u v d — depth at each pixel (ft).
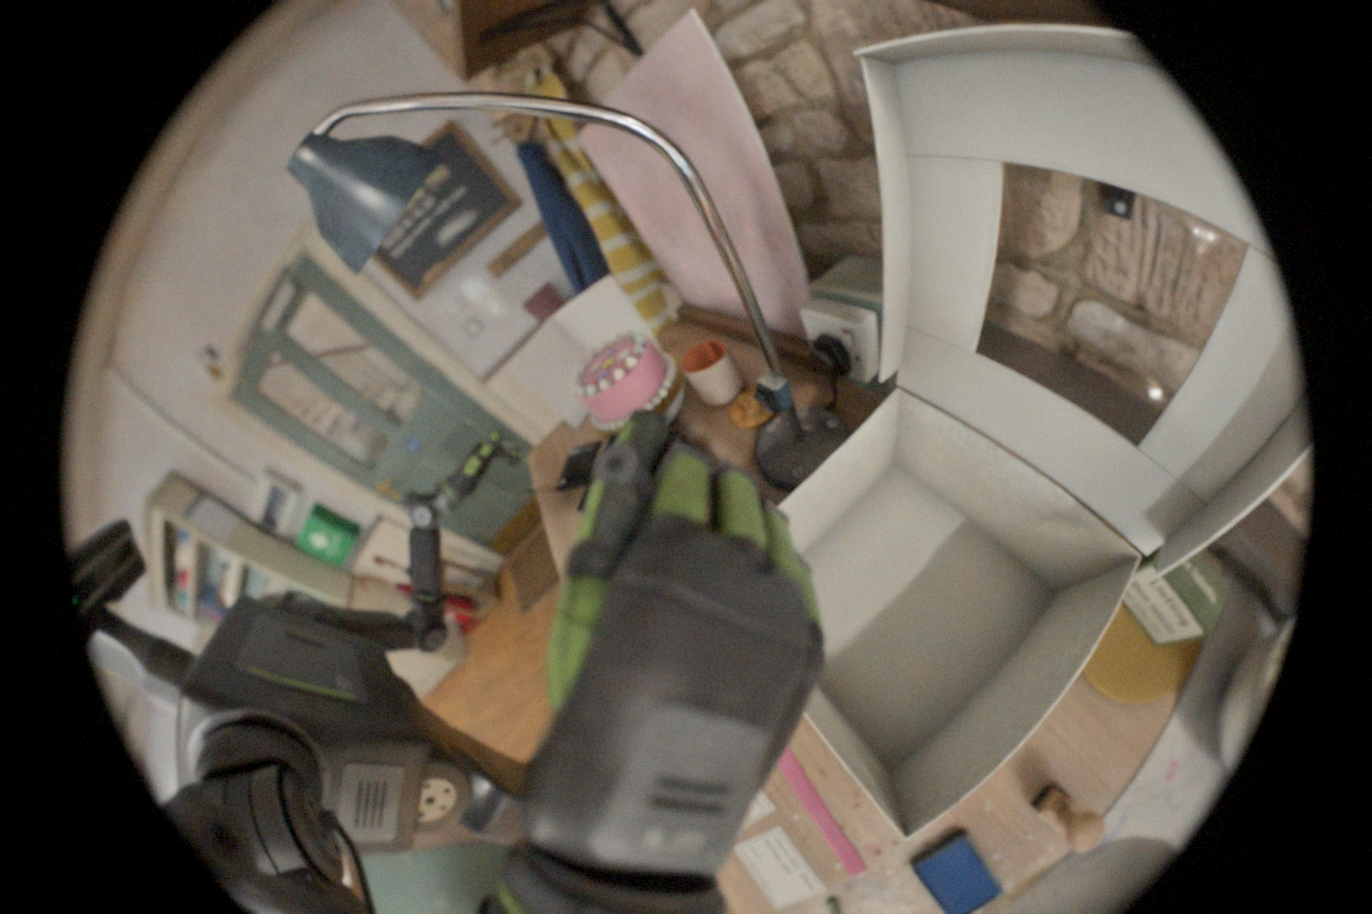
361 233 0.404
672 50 0.513
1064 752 0.315
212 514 1.955
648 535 0.265
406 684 1.049
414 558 1.616
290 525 3.428
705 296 1.961
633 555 0.253
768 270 1.270
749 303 0.740
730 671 0.215
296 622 0.697
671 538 0.256
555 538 1.740
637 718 0.180
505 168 2.977
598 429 1.779
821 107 0.747
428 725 0.850
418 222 2.772
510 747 4.040
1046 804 0.242
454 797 0.645
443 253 3.223
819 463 1.134
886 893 0.327
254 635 0.427
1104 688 0.317
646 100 0.780
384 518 4.598
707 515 1.346
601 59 1.026
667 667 0.201
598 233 2.212
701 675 0.206
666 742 0.175
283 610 0.691
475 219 3.193
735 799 0.170
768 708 0.216
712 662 0.214
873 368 1.062
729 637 0.227
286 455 2.976
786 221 0.945
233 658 0.283
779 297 1.375
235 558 2.308
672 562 0.240
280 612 0.660
